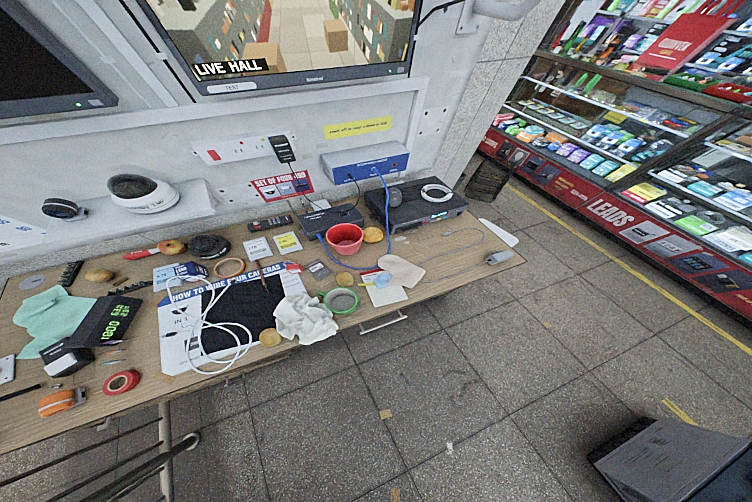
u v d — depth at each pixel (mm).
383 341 1215
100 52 292
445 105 568
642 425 993
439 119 604
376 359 1162
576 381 1117
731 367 1167
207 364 469
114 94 315
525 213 1823
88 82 280
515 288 1418
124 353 479
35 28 233
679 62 1236
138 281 581
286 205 729
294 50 321
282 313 513
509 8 347
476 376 1123
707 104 1048
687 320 1313
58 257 598
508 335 1245
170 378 453
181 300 551
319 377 1110
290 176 604
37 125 329
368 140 585
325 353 1175
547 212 1834
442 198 670
